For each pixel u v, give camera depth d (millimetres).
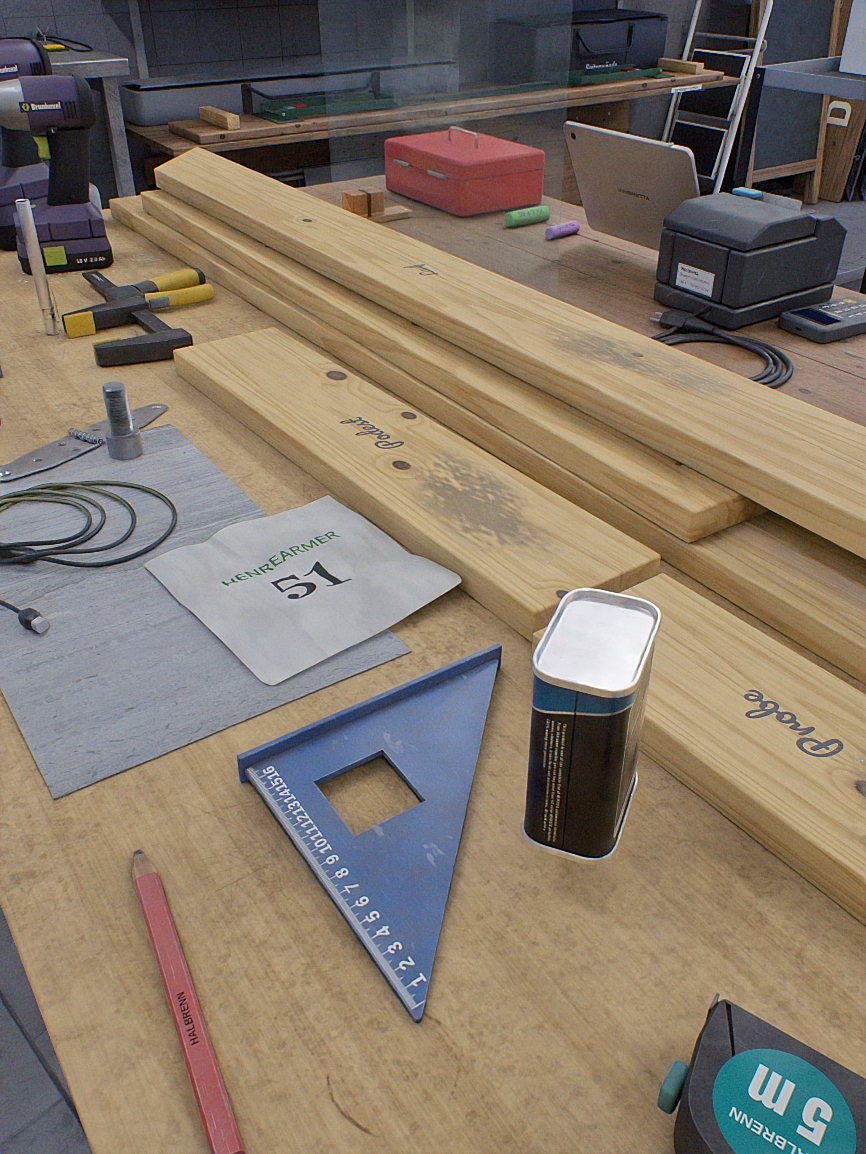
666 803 553
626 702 428
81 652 665
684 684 596
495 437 891
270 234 1250
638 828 538
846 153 4746
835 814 511
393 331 1016
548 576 692
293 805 539
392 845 519
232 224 1337
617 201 1470
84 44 2907
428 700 608
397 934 477
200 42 3362
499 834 535
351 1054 434
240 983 462
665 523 740
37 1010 1327
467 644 673
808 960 472
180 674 645
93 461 893
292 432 883
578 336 927
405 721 593
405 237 1204
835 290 1374
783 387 1102
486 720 610
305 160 3679
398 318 1048
